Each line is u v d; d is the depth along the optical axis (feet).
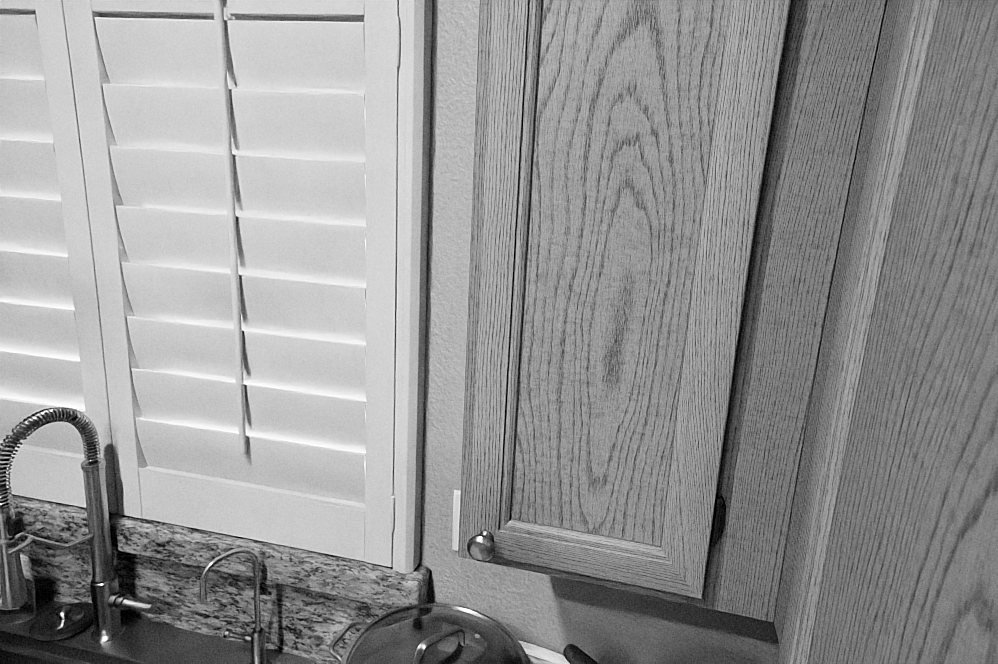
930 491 1.091
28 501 4.255
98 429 4.001
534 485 2.329
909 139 1.368
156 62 3.388
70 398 4.071
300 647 4.048
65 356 4.029
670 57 1.908
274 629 4.068
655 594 2.348
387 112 3.105
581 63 1.972
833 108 1.869
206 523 3.961
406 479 3.522
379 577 3.638
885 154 1.420
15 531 3.371
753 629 3.350
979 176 1.048
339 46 3.109
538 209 2.103
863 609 1.335
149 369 3.894
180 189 3.523
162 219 3.567
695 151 1.947
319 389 3.621
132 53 3.402
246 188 3.415
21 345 4.076
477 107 2.119
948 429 1.051
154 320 3.731
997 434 0.911
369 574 3.655
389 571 3.680
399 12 2.983
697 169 1.957
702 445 2.110
